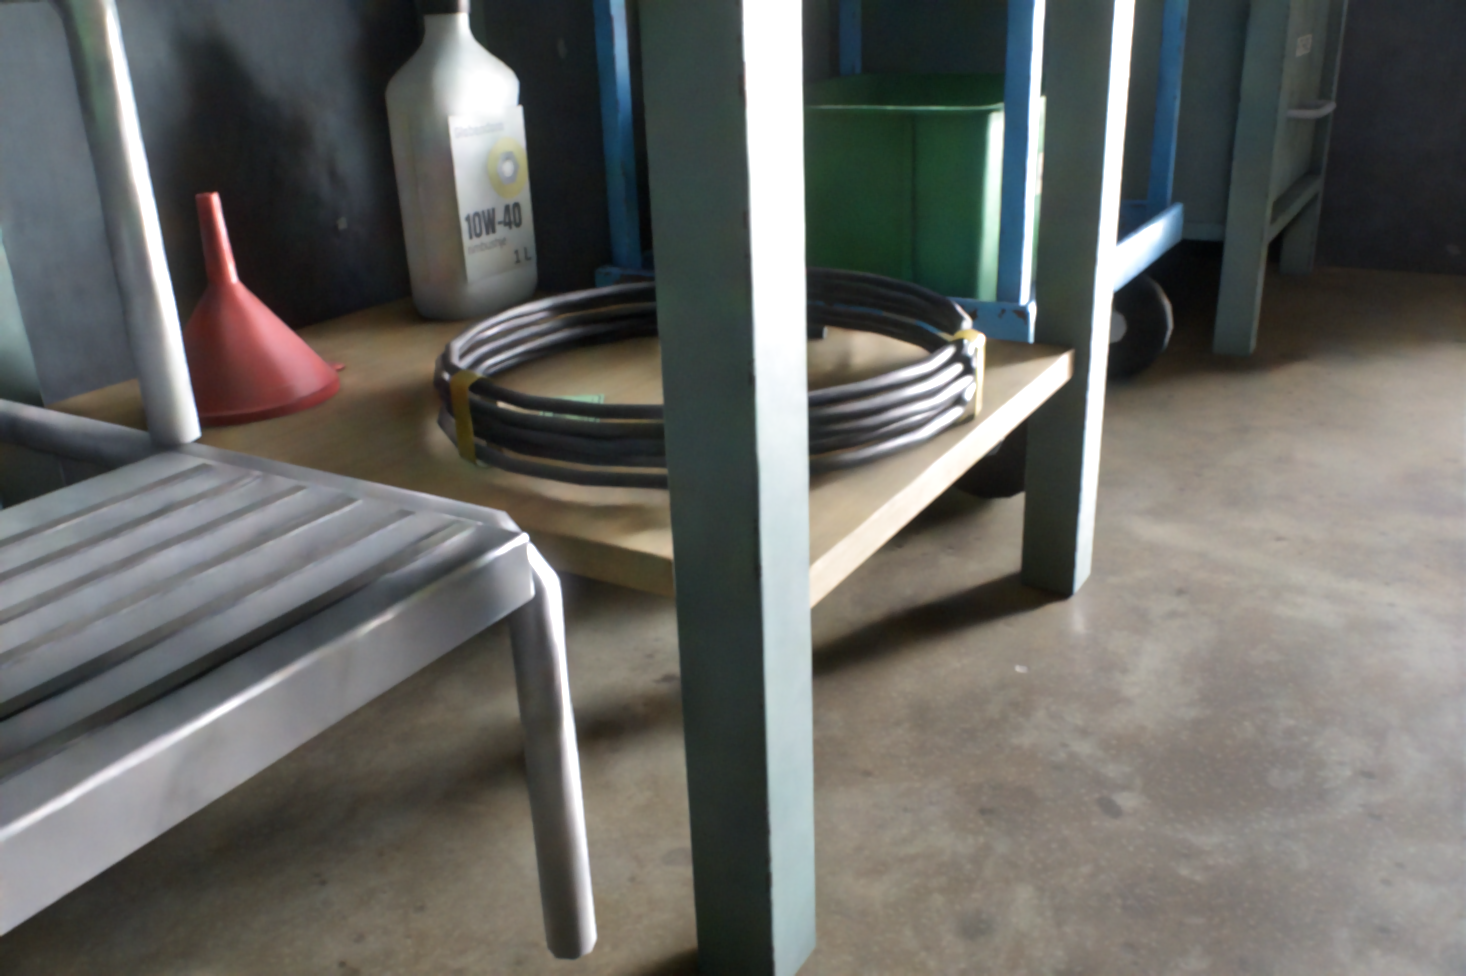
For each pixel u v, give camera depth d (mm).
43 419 629
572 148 1215
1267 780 663
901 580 904
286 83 920
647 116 413
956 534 975
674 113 407
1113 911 575
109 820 329
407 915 592
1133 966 542
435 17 892
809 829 531
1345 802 643
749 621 464
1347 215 1760
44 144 775
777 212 422
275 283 941
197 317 739
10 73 750
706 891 528
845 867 612
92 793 323
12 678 374
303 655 381
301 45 926
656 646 827
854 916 579
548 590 482
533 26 1139
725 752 494
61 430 617
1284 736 700
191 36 848
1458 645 786
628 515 574
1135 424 1197
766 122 406
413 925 585
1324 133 1670
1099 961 546
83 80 512
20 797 316
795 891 529
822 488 595
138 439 591
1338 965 538
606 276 1099
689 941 568
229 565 445
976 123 947
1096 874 599
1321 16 1560
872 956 555
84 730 342
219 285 739
